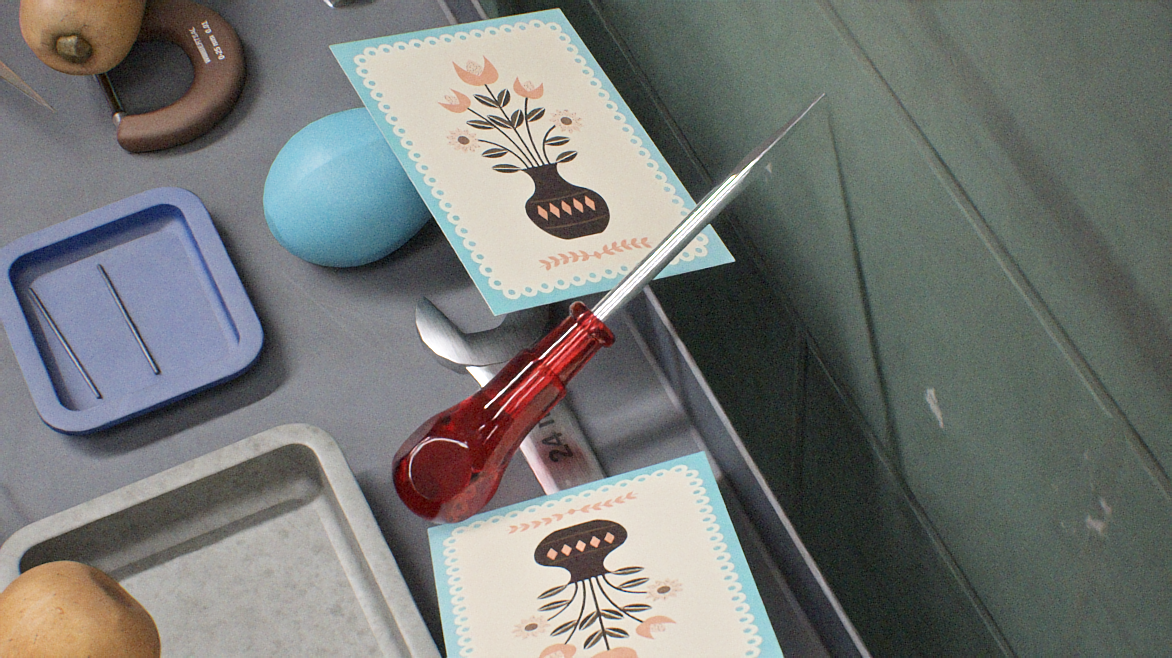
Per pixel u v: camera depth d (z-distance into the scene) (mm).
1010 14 740
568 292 932
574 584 866
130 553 923
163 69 1068
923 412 945
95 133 1049
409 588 915
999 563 928
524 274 933
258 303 993
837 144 923
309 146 968
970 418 900
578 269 942
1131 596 820
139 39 1072
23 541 899
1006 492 893
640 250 957
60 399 963
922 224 872
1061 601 883
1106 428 788
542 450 938
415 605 877
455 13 1073
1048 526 867
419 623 872
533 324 971
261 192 1026
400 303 990
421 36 1010
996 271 825
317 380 971
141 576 918
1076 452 819
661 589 849
